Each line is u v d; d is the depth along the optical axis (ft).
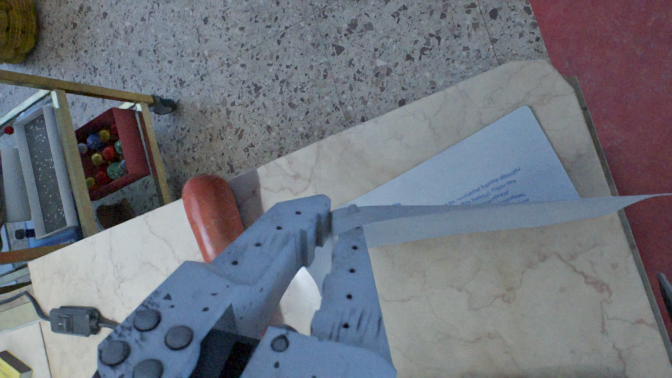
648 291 0.936
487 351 1.019
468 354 1.038
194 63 5.048
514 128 0.974
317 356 0.375
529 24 3.504
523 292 0.981
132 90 5.508
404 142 1.089
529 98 0.962
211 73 4.943
